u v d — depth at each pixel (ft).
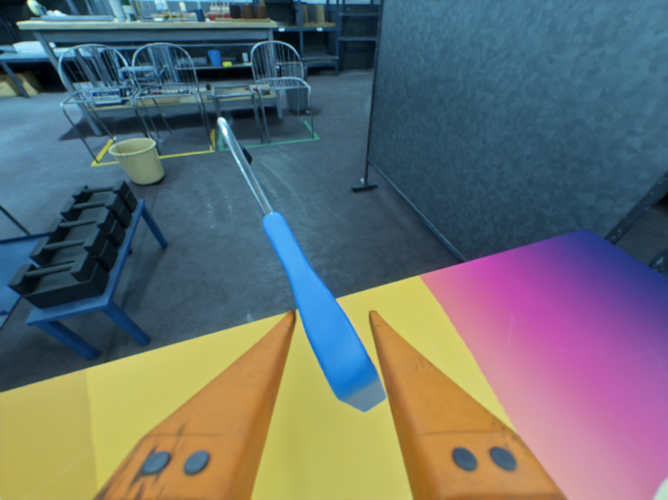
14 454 0.830
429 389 0.236
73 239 3.201
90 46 7.476
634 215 1.851
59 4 12.107
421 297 1.293
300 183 6.634
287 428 0.891
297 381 1.001
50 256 2.931
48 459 0.822
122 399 0.948
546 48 2.170
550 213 2.423
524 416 0.926
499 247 3.046
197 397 0.224
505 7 2.408
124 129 9.153
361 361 0.340
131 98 6.732
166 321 3.759
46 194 6.105
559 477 0.808
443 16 3.093
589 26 1.888
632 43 1.707
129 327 3.189
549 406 0.951
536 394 0.979
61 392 0.961
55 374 3.213
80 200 3.682
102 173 6.864
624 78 1.776
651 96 1.678
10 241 3.654
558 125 2.208
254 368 0.266
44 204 5.813
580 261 1.491
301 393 0.970
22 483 0.781
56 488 0.774
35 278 2.689
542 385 1.003
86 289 2.787
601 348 1.114
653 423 0.916
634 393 0.987
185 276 4.370
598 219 2.085
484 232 3.208
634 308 1.264
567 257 1.513
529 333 1.160
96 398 0.949
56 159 7.410
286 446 0.855
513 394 0.978
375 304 1.260
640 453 0.854
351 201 6.072
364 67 18.099
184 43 8.260
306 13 13.942
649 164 1.752
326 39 16.339
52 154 7.639
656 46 1.614
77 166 7.125
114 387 0.976
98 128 8.633
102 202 3.523
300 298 0.394
